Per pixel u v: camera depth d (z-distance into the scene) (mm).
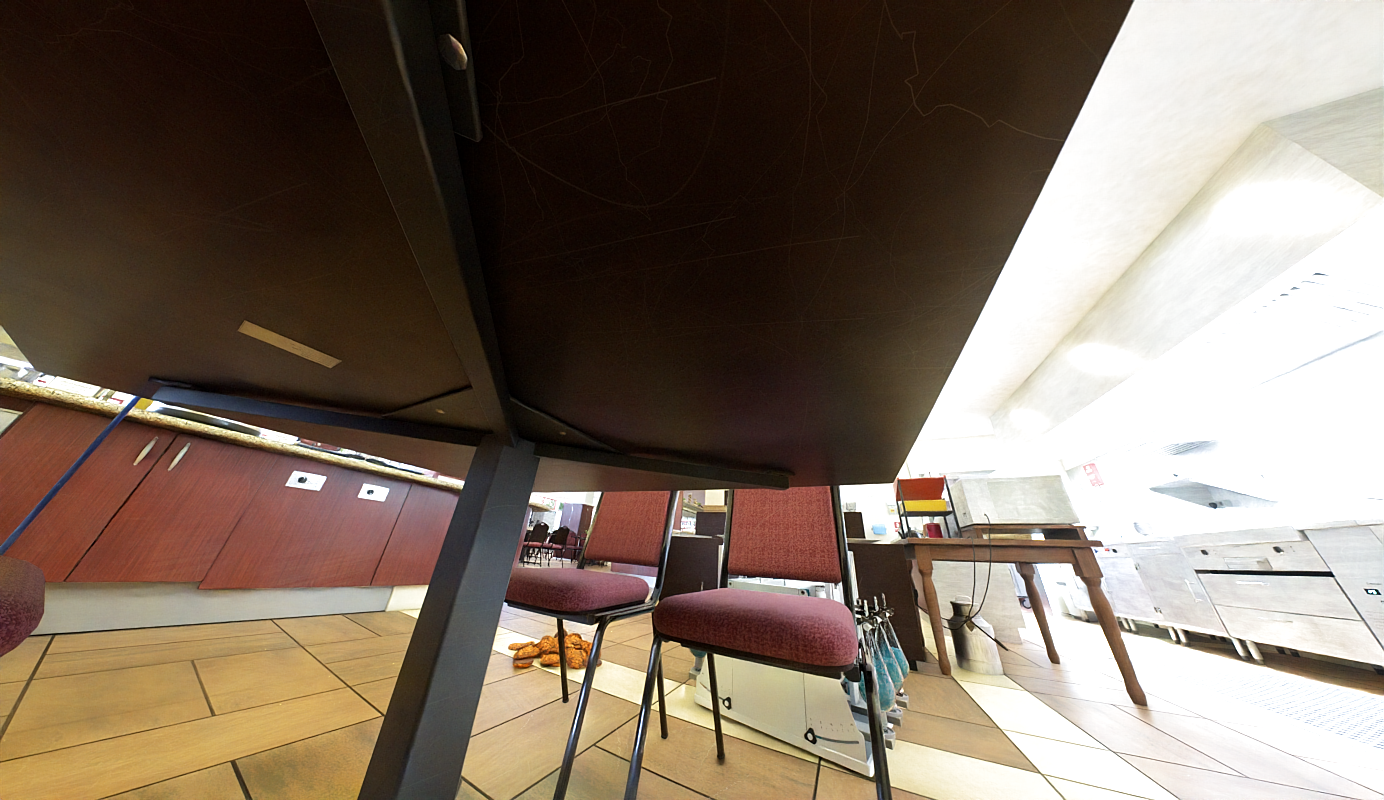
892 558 1899
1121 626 3311
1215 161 1578
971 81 105
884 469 555
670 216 162
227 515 1434
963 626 1768
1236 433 2449
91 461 1145
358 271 209
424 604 403
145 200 165
